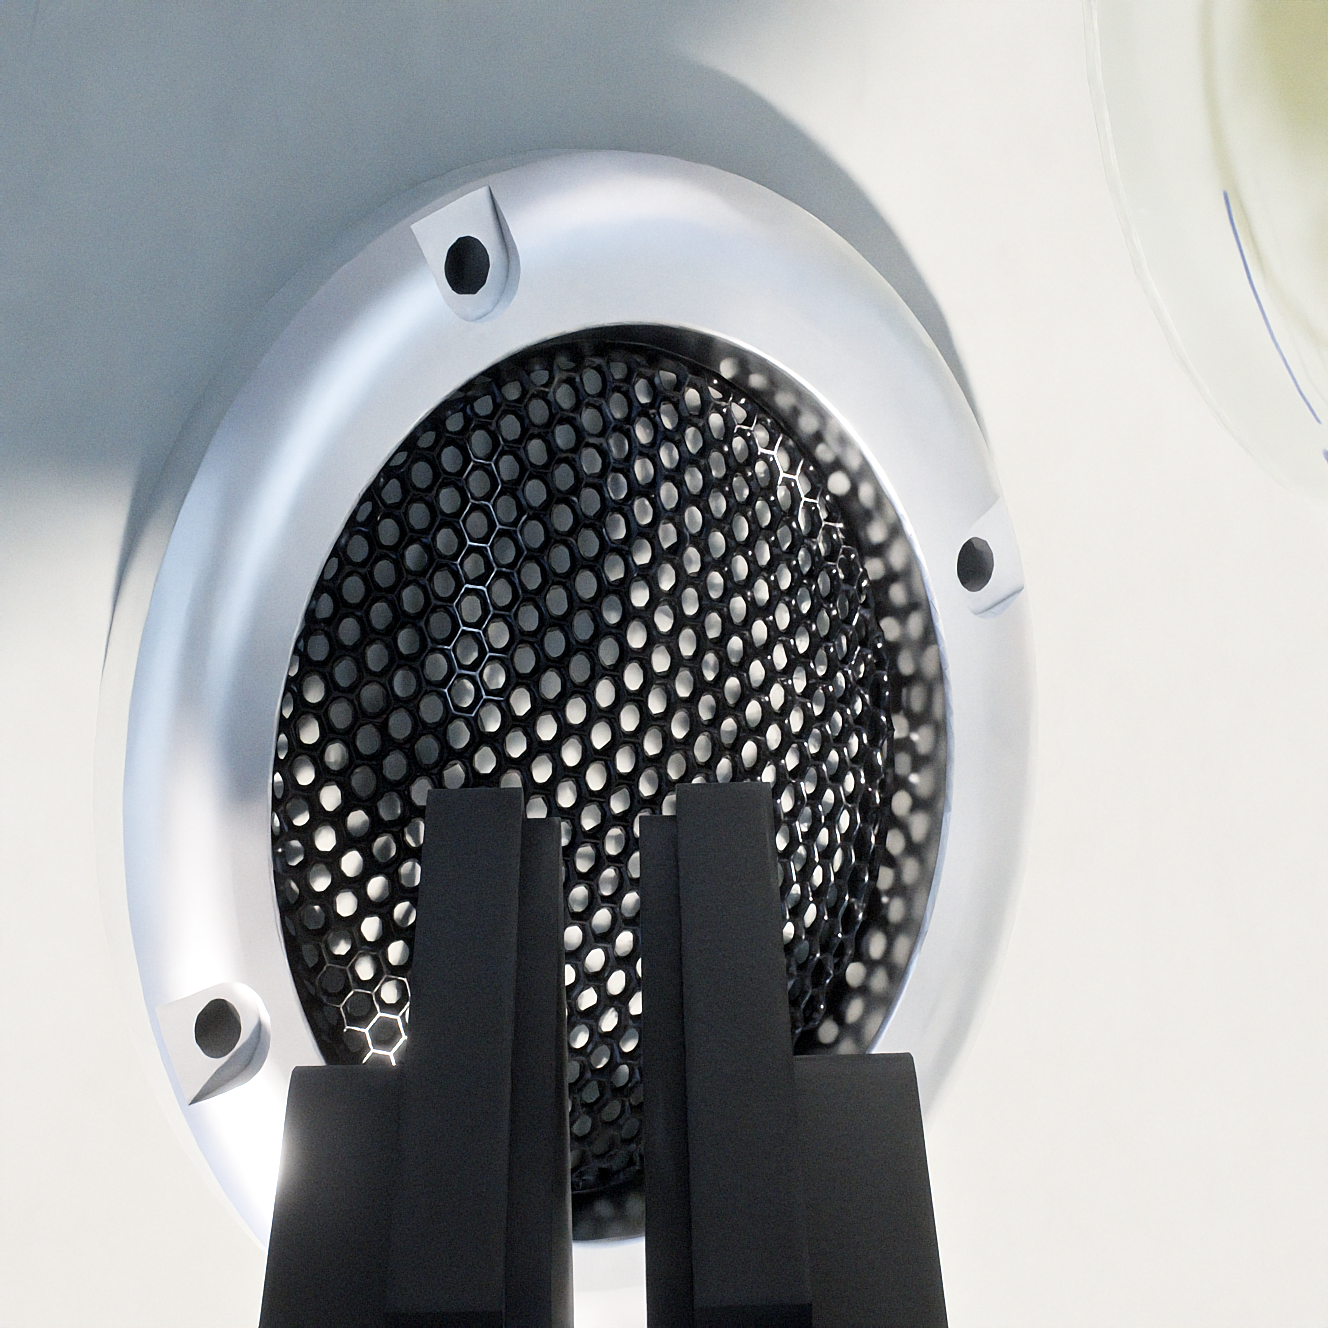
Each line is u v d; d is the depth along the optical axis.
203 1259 0.192
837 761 0.210
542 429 0.191
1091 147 0.214
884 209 0.207
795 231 0.196
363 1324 0.139
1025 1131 0.220
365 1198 0.147
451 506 0.195
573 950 0.193
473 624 0.189
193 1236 0.192
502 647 0.189
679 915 0.153
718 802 0.158
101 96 0.182
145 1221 0.190
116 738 0.182
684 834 0.156
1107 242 0.215
